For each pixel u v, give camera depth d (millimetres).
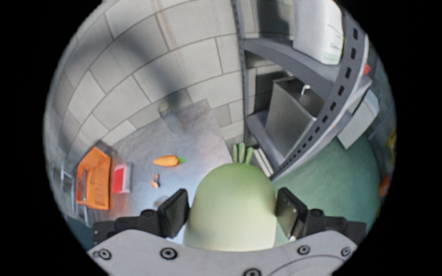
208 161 382
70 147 299
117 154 495
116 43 188
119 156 482
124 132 549
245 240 53
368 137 756
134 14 130
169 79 439
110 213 279
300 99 332
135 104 456
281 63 231
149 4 126
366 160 626
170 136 480
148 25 207
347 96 89
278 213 71
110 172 429
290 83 394
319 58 163
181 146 438
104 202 284
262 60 487
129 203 319
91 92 256
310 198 830
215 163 374
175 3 170
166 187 350
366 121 437
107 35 126
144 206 311
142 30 212
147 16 171
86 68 152
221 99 633
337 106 121
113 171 429
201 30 306
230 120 806
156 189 349
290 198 61
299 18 120
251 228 59
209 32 322
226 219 63
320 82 144
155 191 345
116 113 432
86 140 403
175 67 405
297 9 97
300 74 189
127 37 199
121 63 271
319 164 1003
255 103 742
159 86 445
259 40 315
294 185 975
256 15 273
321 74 136
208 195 79
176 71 421
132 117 503
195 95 558
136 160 441
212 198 76
